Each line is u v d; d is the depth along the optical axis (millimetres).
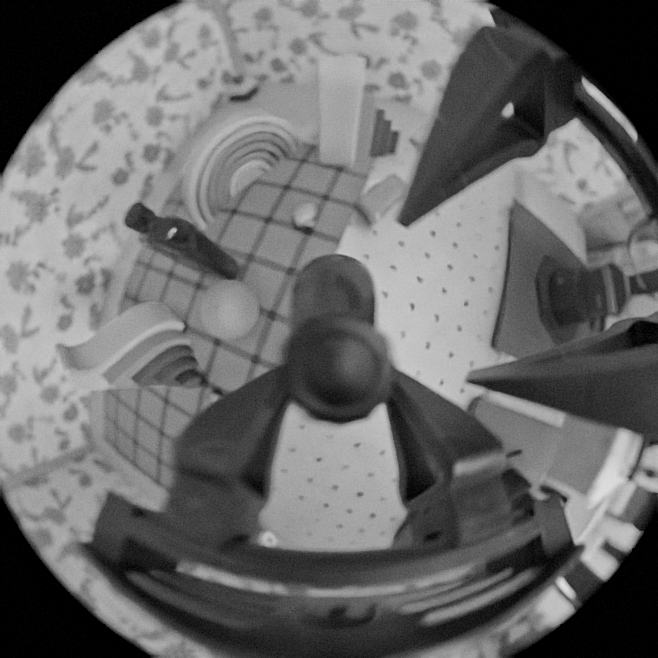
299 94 364
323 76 166
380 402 54
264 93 369
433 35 126
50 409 209
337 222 354
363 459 347
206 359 349
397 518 343
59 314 226
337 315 52
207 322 269
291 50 242
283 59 274
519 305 326
